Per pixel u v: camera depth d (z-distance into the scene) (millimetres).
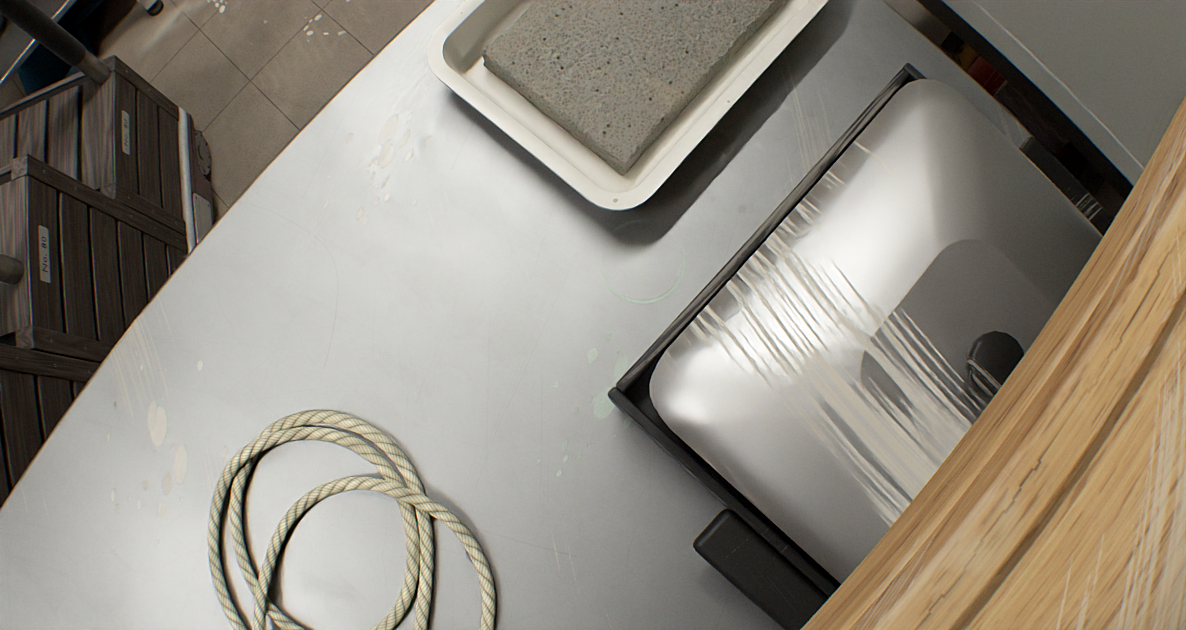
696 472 479
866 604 140
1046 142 1091
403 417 544
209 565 522
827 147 565
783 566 476
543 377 546
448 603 526
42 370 819
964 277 439
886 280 441
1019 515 128
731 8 556
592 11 557
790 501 435
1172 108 467
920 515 150
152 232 1178
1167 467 140
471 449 540
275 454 541
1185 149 151
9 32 1294
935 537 135
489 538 532
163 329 555
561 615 524
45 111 1100
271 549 522
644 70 550
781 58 575
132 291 1087
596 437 540
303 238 562
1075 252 445
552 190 563
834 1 582
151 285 1151
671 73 549
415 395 545
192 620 524
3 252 827
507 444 540
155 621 524
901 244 445
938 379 431
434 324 552
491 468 538
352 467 539
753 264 464
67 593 527
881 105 509
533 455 539
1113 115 528
